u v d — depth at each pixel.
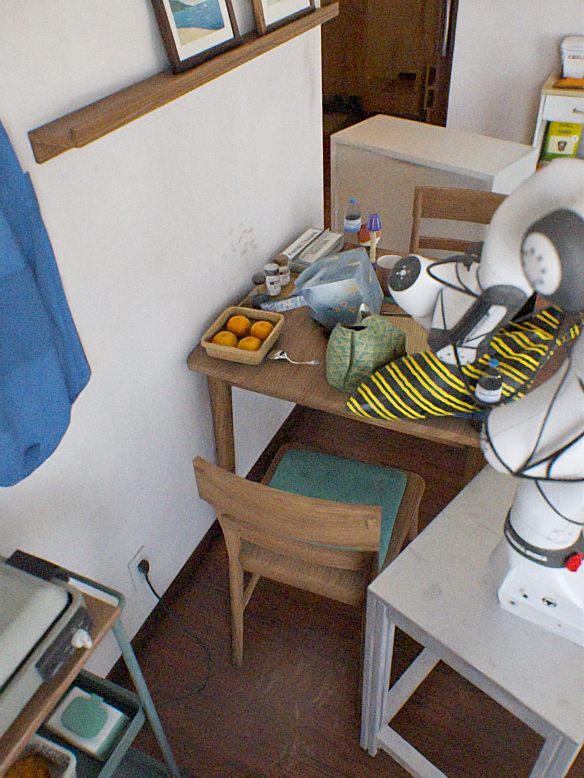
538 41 3.265
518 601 1.115
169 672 1.759
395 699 1.537
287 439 2.438
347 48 5.004
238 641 1.698
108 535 1.552
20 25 1.000
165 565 1.849
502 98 3.489
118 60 1.207
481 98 3.534
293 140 1.942
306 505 1.190
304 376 1.580
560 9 3.148
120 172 1.285
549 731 0.986
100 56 1.164
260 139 1.760
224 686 1.722
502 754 1.562
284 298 1.753
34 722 0.931
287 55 1.785
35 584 0.984
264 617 1.873
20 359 1.095
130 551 1.659
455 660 1.076
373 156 2.679
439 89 3.641
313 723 1.638
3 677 0.901
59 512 1.365
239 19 1.533
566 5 3.129
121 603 1.124
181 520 1.872
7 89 1.006
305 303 1.739
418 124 2.809
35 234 1.050
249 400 2.101
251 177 1.765
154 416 1.610
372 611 1.193
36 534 1.316
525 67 3.357
